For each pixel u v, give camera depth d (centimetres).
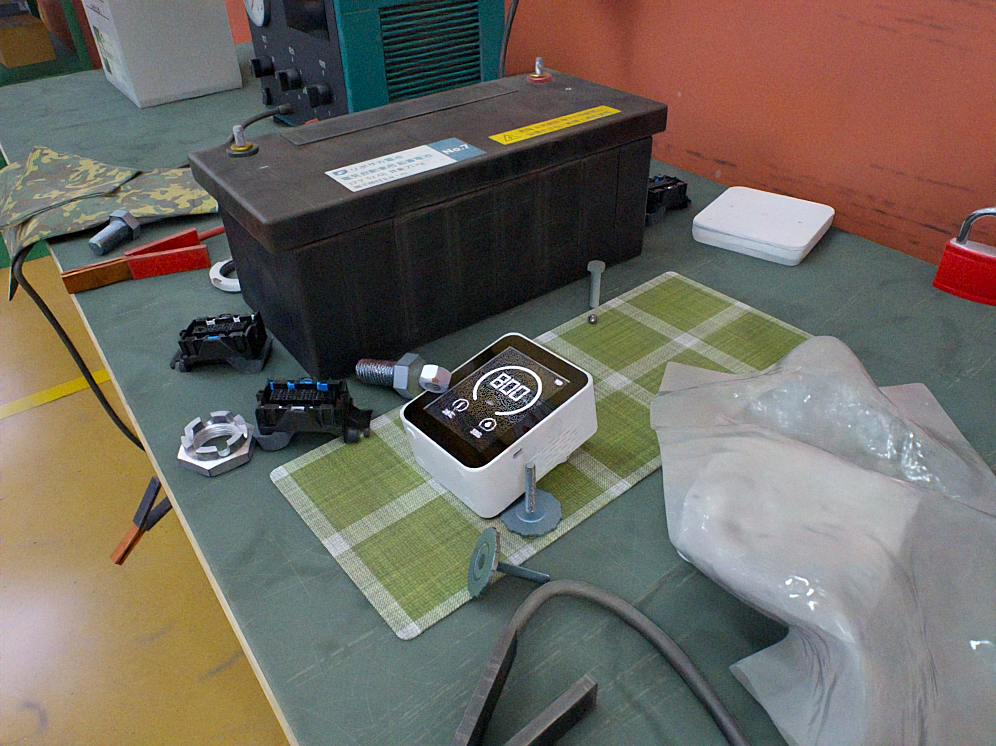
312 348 52.6
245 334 54.8
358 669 36.1
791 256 66.2
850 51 66.8
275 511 44.9
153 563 143.0
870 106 67.1
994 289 59.6
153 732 115.5
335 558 41.6
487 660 36.3
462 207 54.4
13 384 193.1
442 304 57.7
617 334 58.7
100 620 132.8
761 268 66.8
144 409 53.5
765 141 77.6
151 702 119.6
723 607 38.2
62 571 142.2
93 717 117.9
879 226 70.7
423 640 37.3
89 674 124.1
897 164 67.1
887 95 65.5
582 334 58.9
